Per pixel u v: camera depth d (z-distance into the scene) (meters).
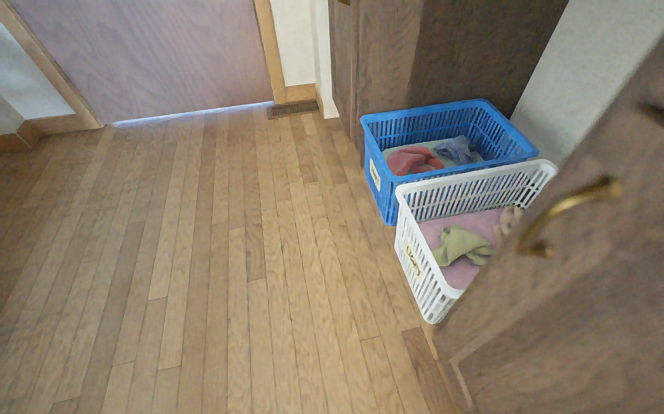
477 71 0.964
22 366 0.729
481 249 0.768
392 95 0.956
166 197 1.084
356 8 0.759
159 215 1.030
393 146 1.131
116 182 1.135
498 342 0.411
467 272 0.761
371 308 0.816
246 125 1.367
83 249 0.943
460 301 0.525
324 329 0.781
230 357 0.739
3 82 1.149
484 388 0.463
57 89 1.199
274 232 0.981
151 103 1.343
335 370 0.719
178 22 1.137
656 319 0.206
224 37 1.213
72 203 1.068
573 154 0.261
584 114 0.878
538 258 0.299
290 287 0.857
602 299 0.244
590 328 0.257
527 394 0.361
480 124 1.065
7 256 0.929
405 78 0.921
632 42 0.728
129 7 1.068
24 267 0.904
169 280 0.873
